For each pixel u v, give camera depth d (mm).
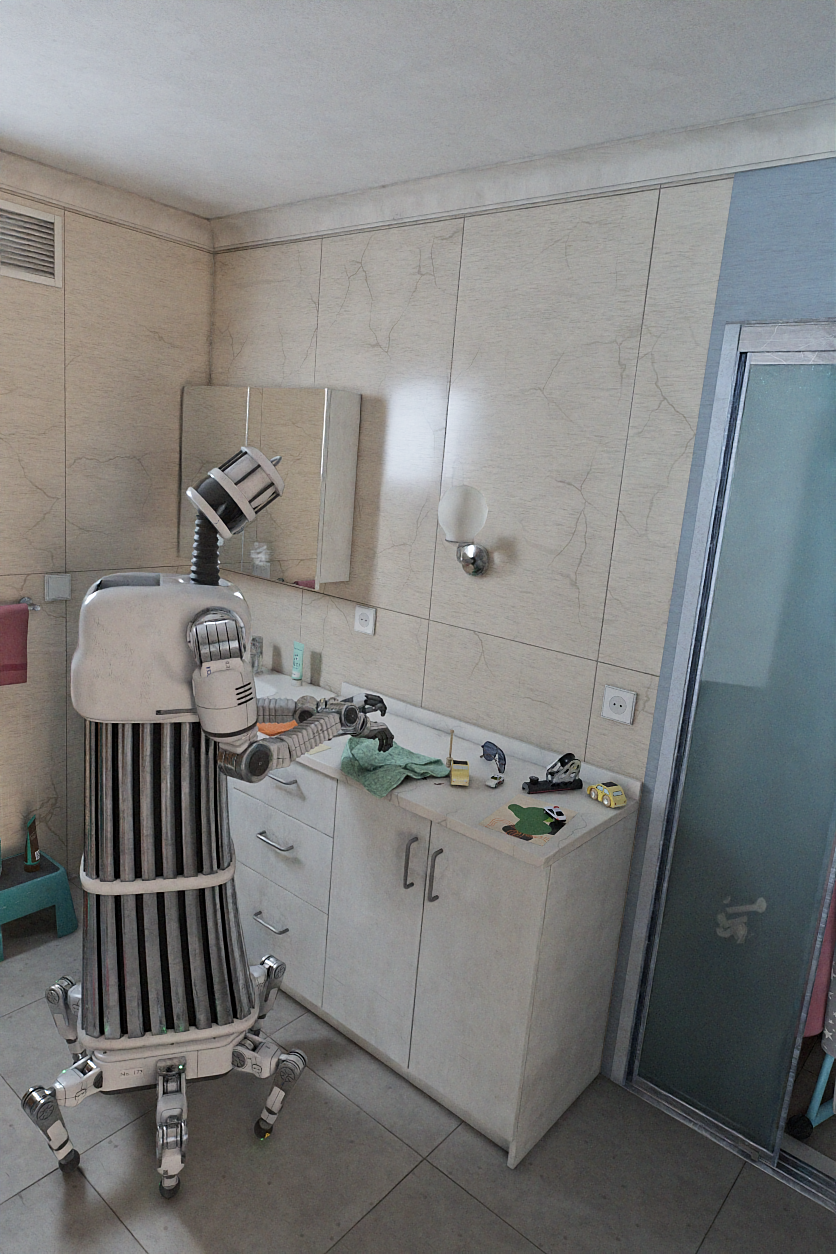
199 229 3002
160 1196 1857
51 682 2927
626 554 2137
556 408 2225
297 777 2350
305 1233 1799
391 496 2643
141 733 1765
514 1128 1968
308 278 2784
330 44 1609
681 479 2022
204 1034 1963
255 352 2999
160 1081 1856
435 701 2612
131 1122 2051
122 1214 1806
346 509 2727
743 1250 1847
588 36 1498
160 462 3092
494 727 2471
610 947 2226
